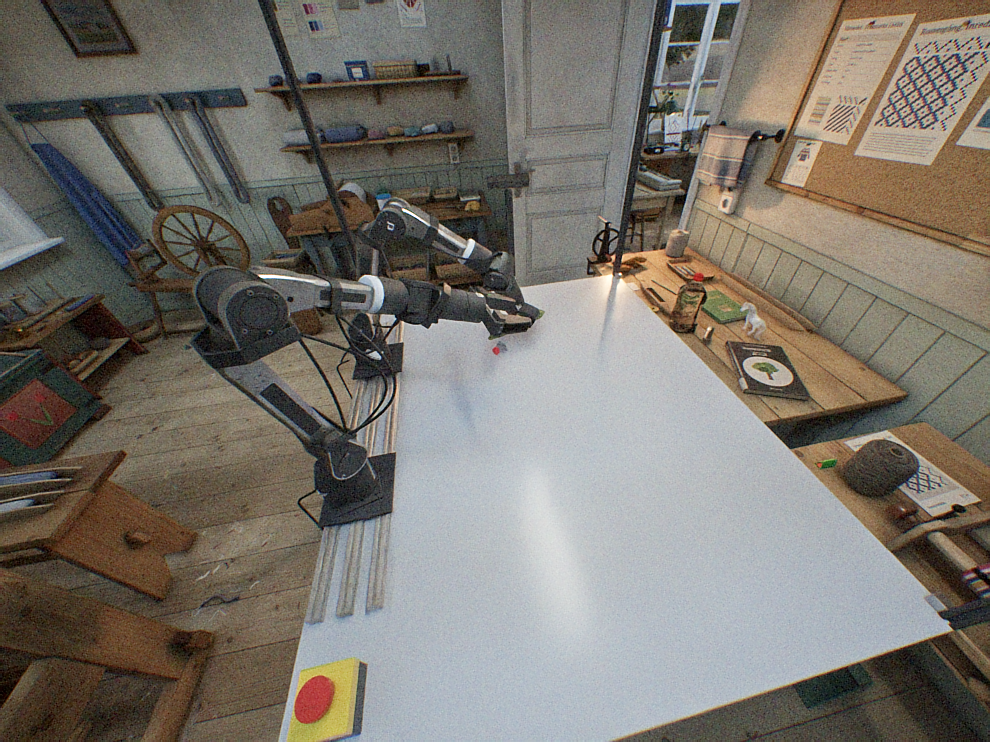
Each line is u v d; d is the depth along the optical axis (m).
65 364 2.207
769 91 1.292
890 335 1.037
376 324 0.807
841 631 0.467
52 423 1.845
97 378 2.399
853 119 1.031
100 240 2.537
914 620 0.472
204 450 1.872
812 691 1.047
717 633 0.472
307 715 0.374
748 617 0.484
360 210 2.328
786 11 1.185
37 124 2.185
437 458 0.713
